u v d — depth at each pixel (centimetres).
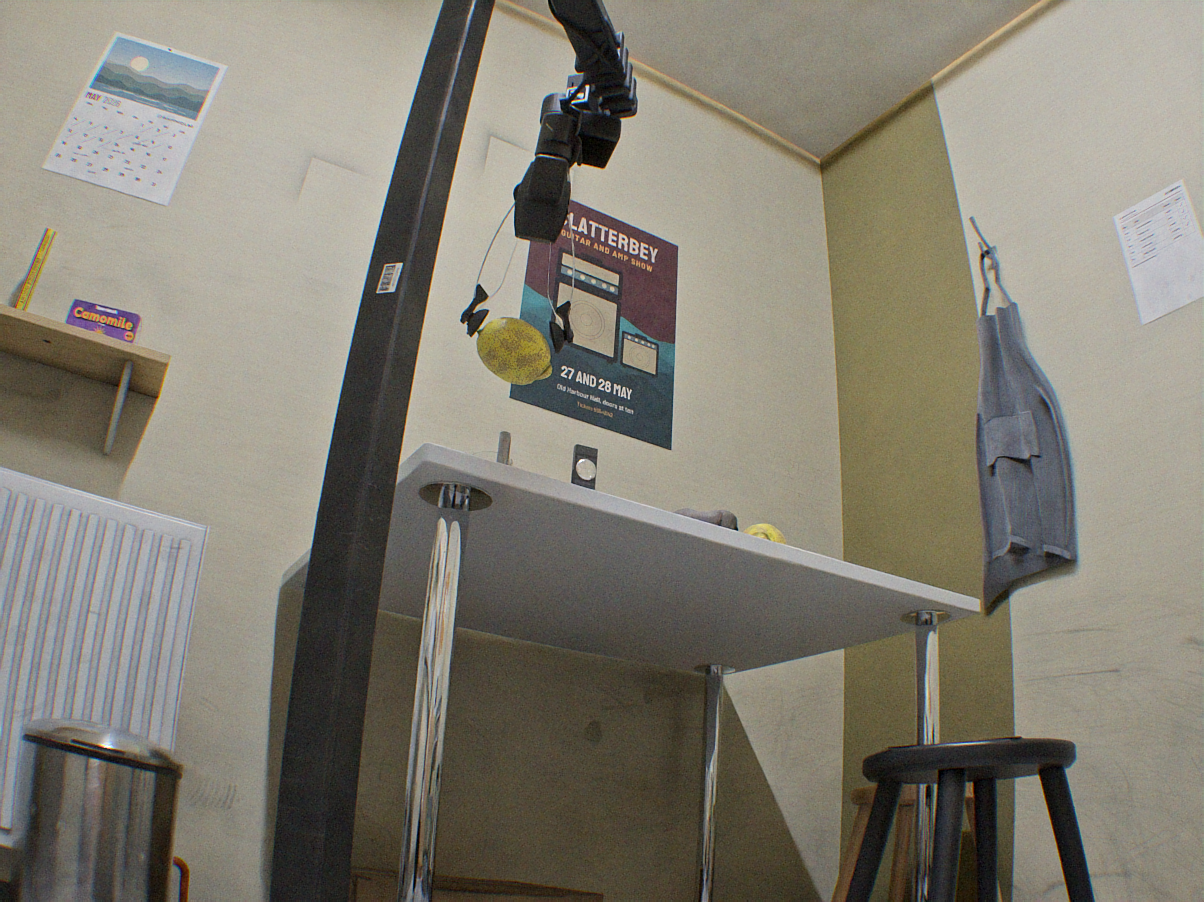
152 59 172.8
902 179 254.0
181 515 152.7
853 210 270.9
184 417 158.1
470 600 155.2
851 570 132.5
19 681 119.1
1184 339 163.0
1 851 115.8
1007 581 188.8
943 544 210.3
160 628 135.8
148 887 101.3
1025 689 178.5
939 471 217.3
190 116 174.8
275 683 153.2
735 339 241.7
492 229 209.8
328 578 55.4
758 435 235.4
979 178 226.3
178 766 112.4
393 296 63.1
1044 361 196.0
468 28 74.6
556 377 206.6
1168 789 141.4
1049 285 198.9
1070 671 169.9
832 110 270.3
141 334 157.4
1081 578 173.8
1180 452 159.2
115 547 135.3
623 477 208.3
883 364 244.1
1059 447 184.8
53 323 133.2
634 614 156.5
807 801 208.4
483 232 208.1
